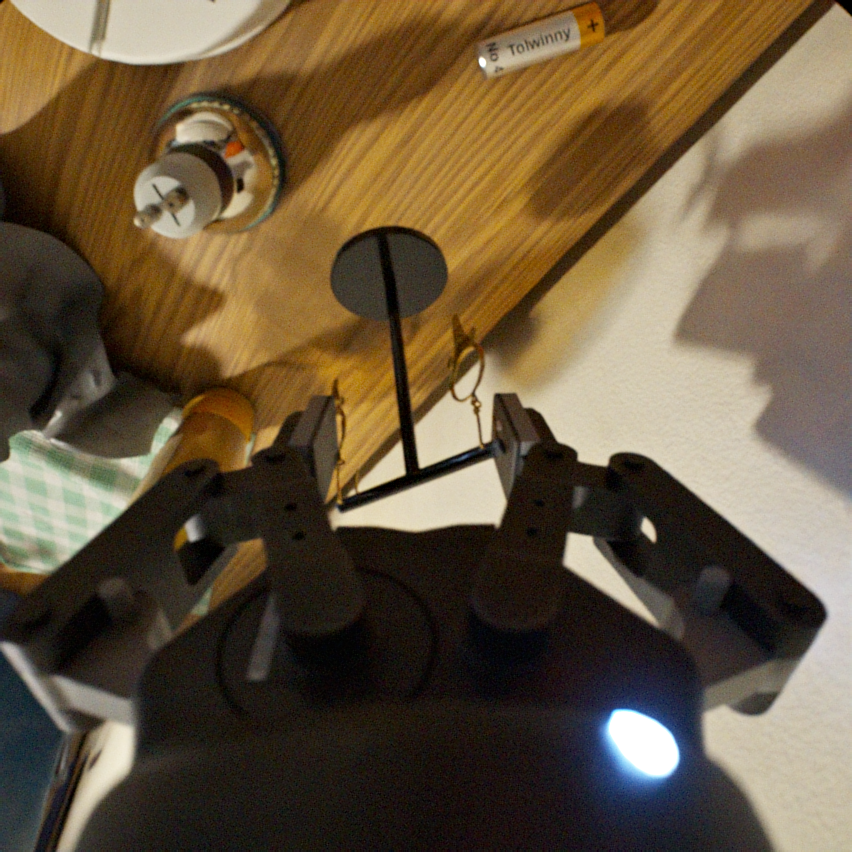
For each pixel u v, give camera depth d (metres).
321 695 0.060
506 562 0.071
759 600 0.071
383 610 0.073
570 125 0.190
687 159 0.208
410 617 0.072
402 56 0.171
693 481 0.142
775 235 0.150
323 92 0.180
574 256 0.257
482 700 0.059
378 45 0.168
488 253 0.231
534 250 0.230
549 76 0.177
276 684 0.061
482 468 0.242
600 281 0.228
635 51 0.168
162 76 0.170
